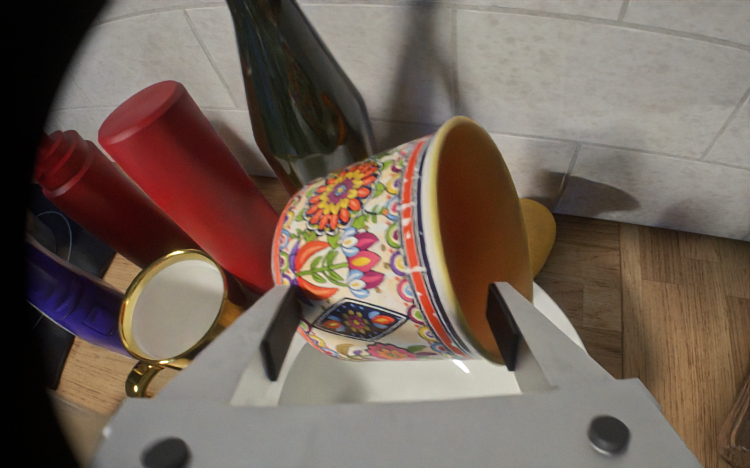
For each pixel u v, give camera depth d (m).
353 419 0.054
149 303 0.270
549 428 0.055
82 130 0.382
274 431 0.051
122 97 0.326
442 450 0.050
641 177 0.319
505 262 0.181
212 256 0.247
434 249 0.100
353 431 0.052
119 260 0.369
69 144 0.222
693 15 0.194
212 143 0.203
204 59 0.278
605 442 0.051
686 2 0.189
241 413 0.053
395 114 0.304
